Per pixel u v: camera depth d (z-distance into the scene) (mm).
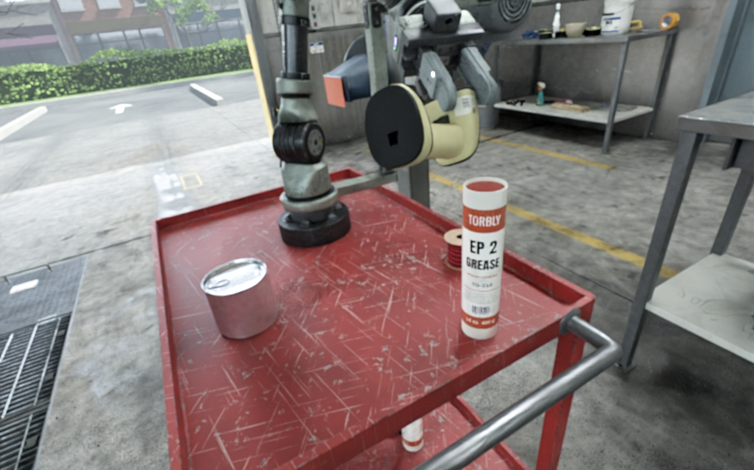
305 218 866
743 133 882
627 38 2883
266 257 847
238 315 597
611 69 3675
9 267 2598
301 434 462
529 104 4066
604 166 3082
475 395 1349
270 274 784
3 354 1810
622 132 3770
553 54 4139
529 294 646
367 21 809
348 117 4537
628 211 2394
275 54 3898
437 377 515
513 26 1600
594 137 3765
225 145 5088
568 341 620
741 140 952
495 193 455
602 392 1308
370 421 437
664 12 3176
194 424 490
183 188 3693
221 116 7191
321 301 688
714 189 2534
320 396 508
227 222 1036
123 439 1340
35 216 3432
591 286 1800
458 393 495
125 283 2259
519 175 3101
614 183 2778
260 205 1118
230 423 486
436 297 664
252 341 615
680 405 1238
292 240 866
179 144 5434
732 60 3021
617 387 1318
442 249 801
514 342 518
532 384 1364
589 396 1299
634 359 1413
